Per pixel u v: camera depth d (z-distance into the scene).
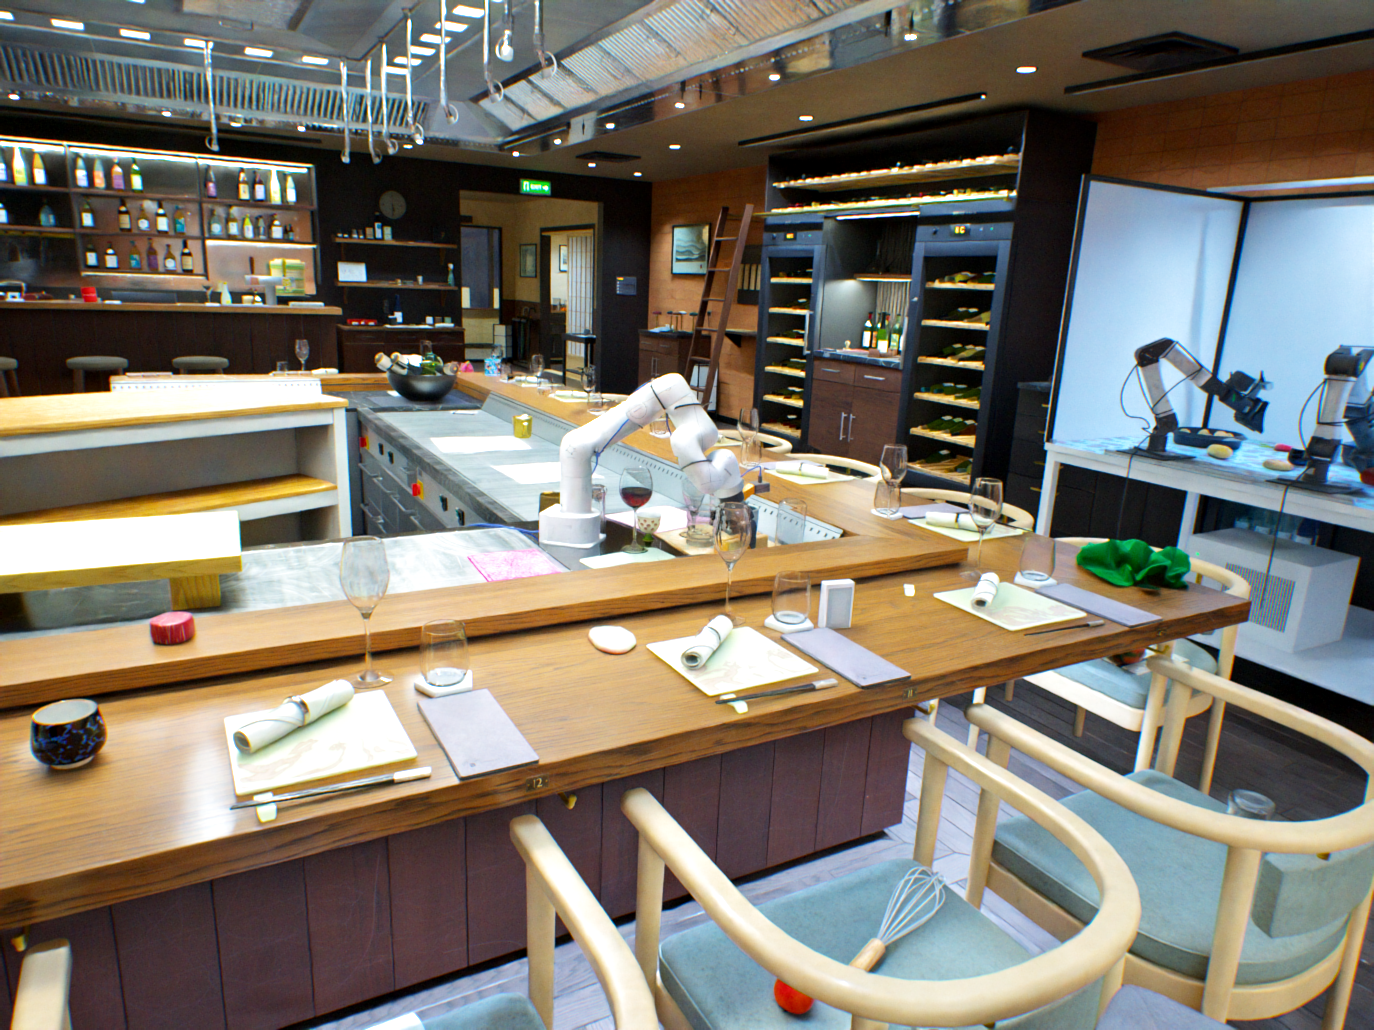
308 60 4.117
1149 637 1.827
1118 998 0.887
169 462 3.245
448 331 9.135
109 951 1.466
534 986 1.221
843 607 1.713
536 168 9.386
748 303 8.731
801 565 1.951
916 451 6.339
